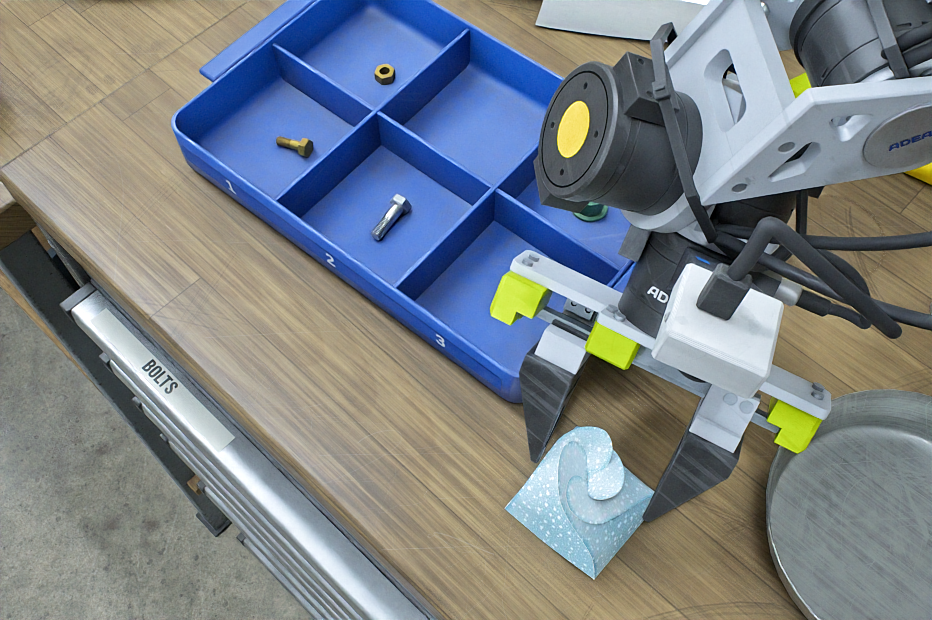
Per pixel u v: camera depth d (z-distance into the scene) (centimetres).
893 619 47.3
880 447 51.8
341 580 60.9
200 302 58.4
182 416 66.7
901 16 34.9
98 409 169.3
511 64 64.1
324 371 56.0
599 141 37.5
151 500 160.9
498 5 70.7
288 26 64.5
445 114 65.1
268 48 64.1
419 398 55.1
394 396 55.2
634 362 47.3
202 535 157.8
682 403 54.7
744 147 36.1
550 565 50.2
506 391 53.3
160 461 130.1
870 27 35.2
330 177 61.0
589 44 68.7
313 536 62.3
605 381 55.5
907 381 55.2
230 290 58.8
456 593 49.6
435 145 63.8
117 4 89.0
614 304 46.4
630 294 45.2
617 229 60.2
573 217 60.7
